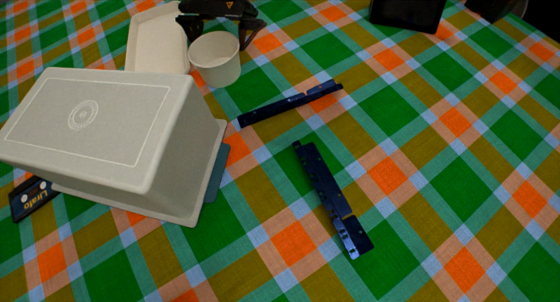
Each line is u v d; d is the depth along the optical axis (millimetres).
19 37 578
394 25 507
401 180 370
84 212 365
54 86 299
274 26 521
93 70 306
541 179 358
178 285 320
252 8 404
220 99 444
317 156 390
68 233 351
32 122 275
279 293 313
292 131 411
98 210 366
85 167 245
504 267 308
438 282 307
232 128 418
